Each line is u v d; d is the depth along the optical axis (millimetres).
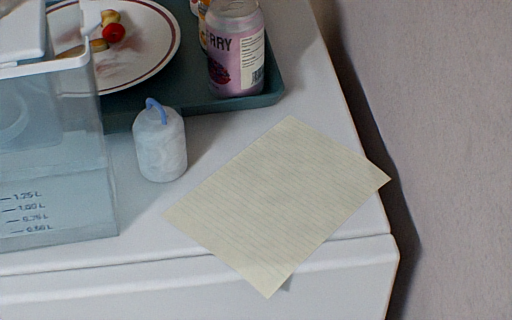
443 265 695
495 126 543
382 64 834
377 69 857
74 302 681
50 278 684
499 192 548
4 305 671
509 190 530
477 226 599
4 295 670
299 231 723
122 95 869
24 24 559
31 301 672
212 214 740
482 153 574
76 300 679
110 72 892
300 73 905
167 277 685
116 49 926
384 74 830
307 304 738
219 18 767
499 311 568
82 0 595
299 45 947
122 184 772
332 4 1056
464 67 591
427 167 714
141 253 706
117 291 679
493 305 579
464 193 622
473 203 603
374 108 891
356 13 924
